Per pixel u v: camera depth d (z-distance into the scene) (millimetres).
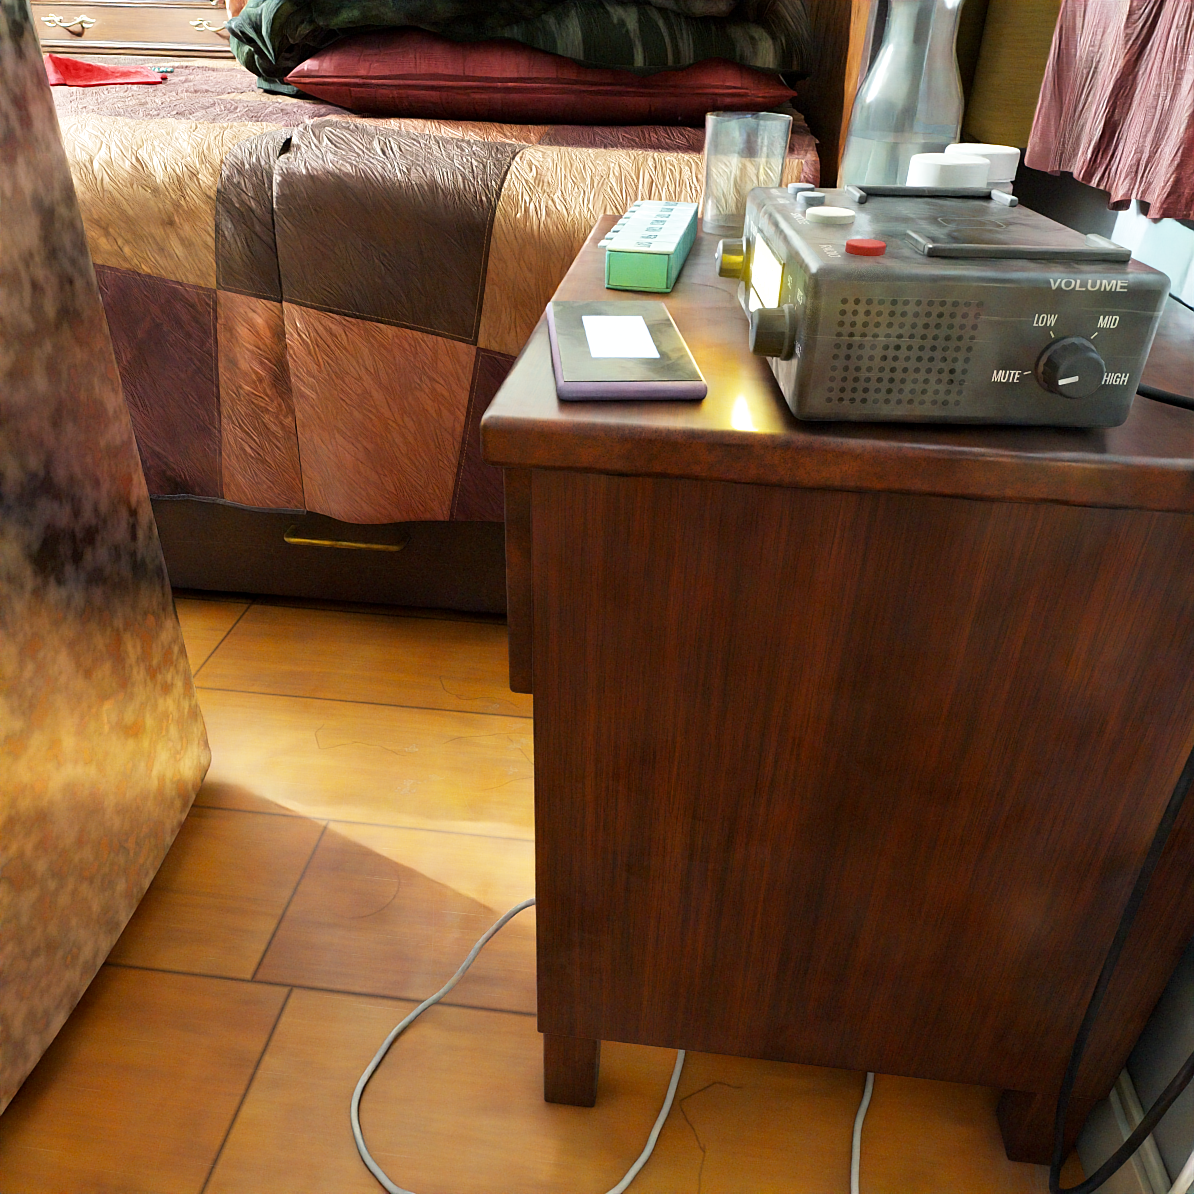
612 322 534
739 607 484
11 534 641
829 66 1180
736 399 462
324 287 1040
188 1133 711
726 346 534
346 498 1122
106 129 1050
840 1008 635
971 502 441
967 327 402
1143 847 534
